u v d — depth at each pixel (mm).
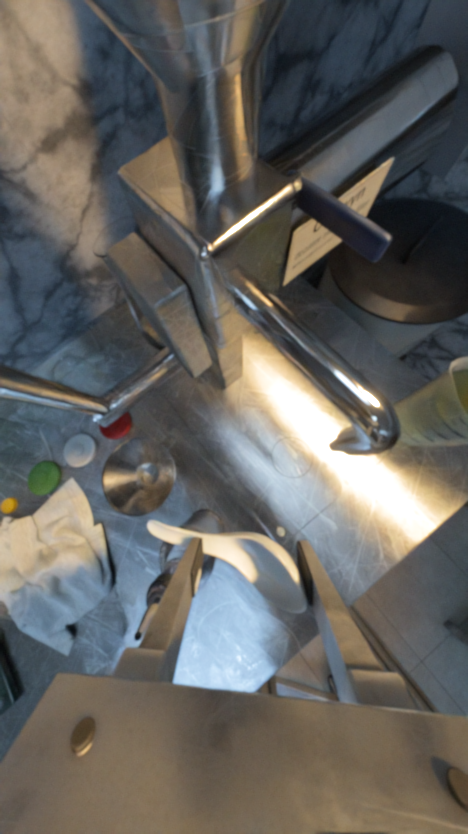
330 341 467
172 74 81
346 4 351
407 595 1070
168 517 421
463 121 191
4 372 114
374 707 67
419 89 151
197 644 369
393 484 391
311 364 139
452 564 1078
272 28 76
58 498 450
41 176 291
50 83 245
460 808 51
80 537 419
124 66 267
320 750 60
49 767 59
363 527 381
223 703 69
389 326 560
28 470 476
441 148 209
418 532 370
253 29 71
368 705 68
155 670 88
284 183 113
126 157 327
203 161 106
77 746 61
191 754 60
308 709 67
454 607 1039
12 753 62
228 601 378
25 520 436
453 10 165
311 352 138
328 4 338
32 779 57
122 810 53
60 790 56
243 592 378
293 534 382
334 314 480
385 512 382
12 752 62
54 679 77
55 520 439
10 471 481
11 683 381
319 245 179
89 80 259
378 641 772
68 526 433
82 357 513
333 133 147
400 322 525
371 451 143
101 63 255
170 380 488
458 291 506
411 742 60
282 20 320
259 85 92
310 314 487
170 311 158
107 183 336
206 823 51
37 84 241
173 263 148
